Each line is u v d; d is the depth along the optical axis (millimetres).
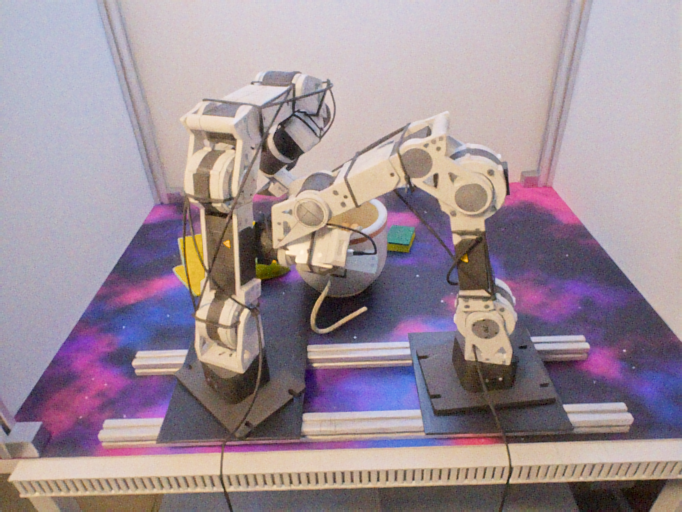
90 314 989
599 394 763
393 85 1242
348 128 1305
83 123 1025
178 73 1225
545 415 693
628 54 971
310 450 707
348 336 899
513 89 1248
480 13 1151
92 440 738
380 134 1314
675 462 674
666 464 681
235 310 666
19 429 717
